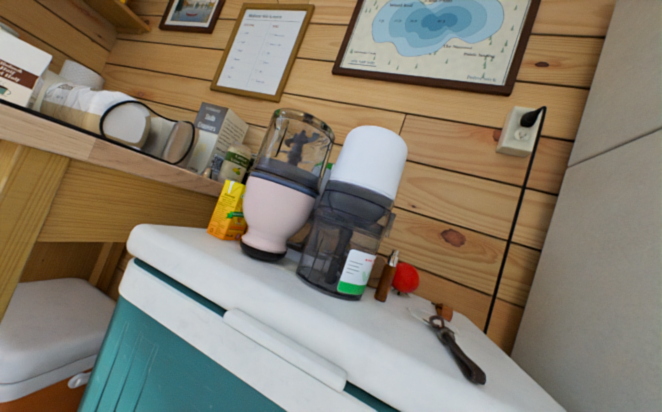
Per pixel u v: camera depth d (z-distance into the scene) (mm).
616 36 472
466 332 351
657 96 340
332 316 232
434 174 632
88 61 1114
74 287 651
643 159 329
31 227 281
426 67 678
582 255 377
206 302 274
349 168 310
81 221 331
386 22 740
